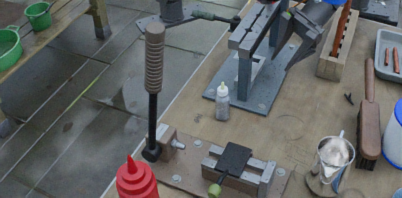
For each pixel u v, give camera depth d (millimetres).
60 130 1985
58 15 2325
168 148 708
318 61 956
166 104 2106
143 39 2555
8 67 1956
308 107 841
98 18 2462
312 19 739
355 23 982
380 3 1243
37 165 1820
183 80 2244
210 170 678
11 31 2078
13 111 2096
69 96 2173
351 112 826
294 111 833
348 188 687
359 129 766
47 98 2166
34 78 2295
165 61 2376
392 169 712
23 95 2191
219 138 785
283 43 821
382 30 1004
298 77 913
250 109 830
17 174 1780
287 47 986
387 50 966
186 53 2429
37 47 2084
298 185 698
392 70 924
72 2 2436
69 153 1873
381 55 968
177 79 2252
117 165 1818
